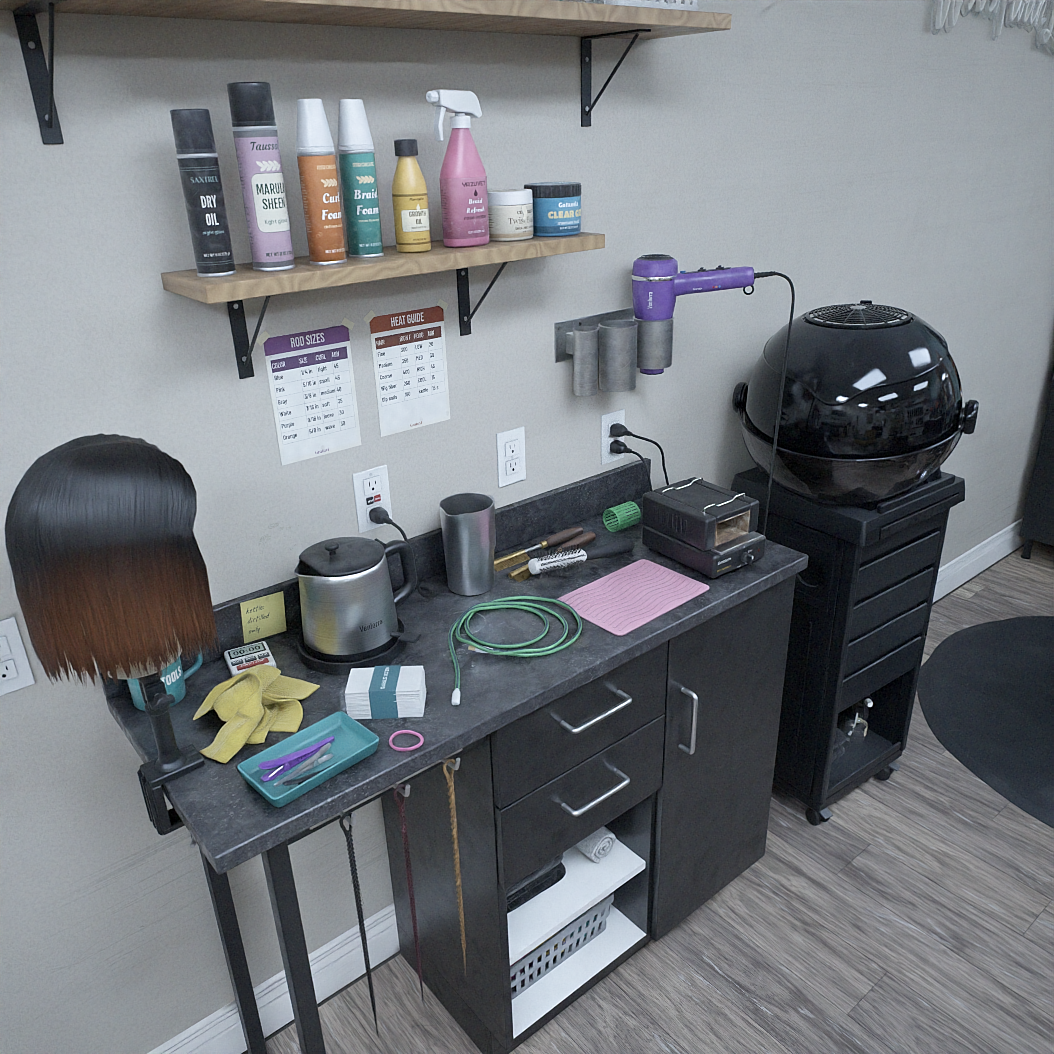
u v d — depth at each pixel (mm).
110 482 983
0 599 1243
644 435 2013
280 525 1489
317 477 1506
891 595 2109
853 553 1953
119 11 1084
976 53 2407
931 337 1859
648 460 2021
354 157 1265
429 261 1322
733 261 2026
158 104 1180
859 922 2033
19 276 1138
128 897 1522
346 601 1379
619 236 1779
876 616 2099
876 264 2410
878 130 2228
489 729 1308
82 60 1110
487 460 1737
